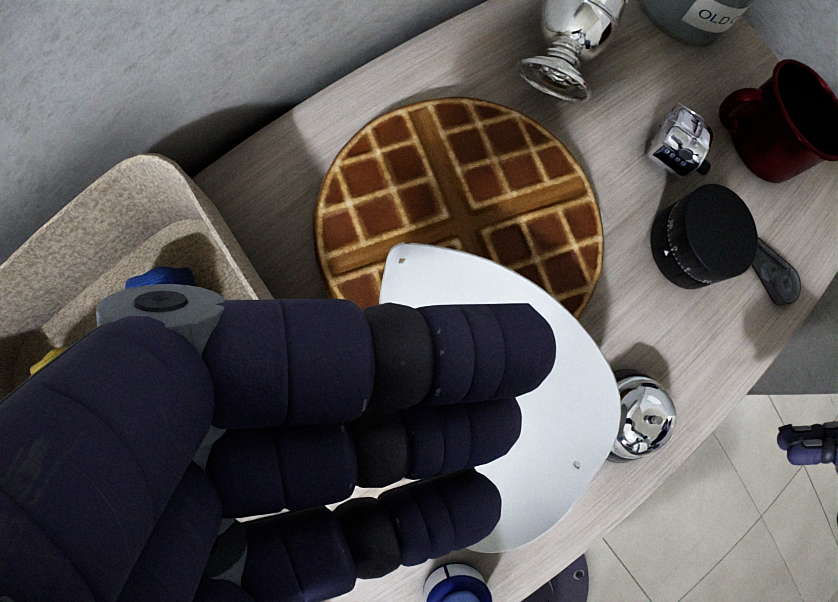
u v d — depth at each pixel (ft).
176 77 0.844
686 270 1.046
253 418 0.199
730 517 3.677
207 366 0.186
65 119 0.717
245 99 1.064
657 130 1.164
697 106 1.221
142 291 0.206
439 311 0.236
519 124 1.045
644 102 1.210
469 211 1.020
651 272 1.141
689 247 0.988
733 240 0.989
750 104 1.100
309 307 0.212
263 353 0.194
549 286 0.996
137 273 1.064
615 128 1.192
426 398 0.236
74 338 1.035
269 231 1.112
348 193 1.004
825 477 3.761
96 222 0.871
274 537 0.250
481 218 1.023
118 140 0.875
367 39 1.156
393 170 1.021
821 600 3.553
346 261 0.996
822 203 1.208
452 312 0.236
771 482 3.737
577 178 1.035
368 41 1.167
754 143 1.115
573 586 3.406
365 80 1.177
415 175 1.021
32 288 0.875
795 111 1.135
